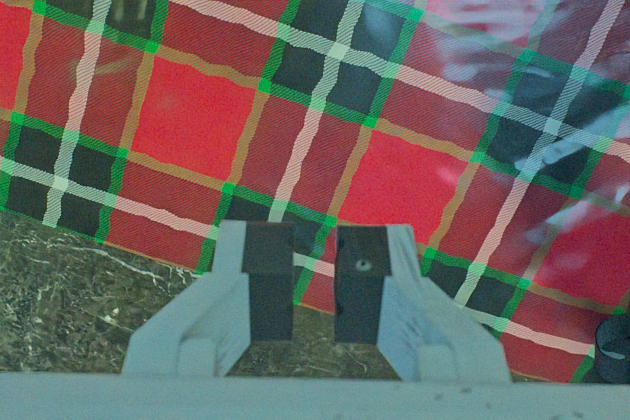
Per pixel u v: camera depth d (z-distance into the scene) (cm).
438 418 10.0
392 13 45.7
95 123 49.5
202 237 52.8
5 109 49.4
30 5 46.5
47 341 57.2
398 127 48.8
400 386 10.5
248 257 13.8
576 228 51.1
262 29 46.5
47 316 56.2
